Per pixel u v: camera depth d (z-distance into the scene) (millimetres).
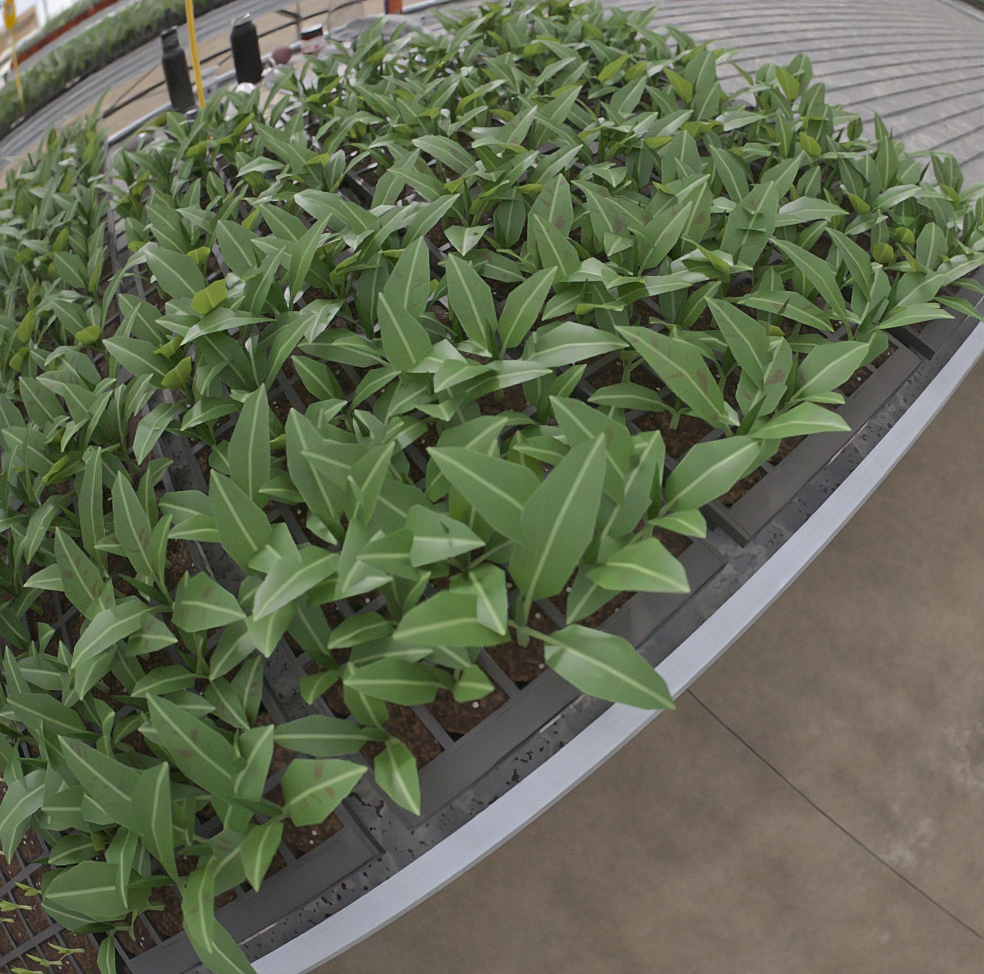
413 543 369
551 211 555
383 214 570
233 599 320
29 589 308
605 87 805
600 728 418
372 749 357
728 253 565
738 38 1350
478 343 494
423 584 354
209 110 676
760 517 491
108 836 237
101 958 149
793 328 623
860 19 1783
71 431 357
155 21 1437
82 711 272
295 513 448
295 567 338
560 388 470
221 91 677
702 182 584
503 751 369
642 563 344
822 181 809
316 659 327
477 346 490
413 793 289
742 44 1320
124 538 328
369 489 363
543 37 826
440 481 409
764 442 467
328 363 536
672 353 439
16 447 314
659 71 875
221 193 608
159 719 250
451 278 483
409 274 484
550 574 368
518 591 435
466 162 643
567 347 472
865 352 496
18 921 137
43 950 134
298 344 481
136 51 1426
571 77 766
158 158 636
